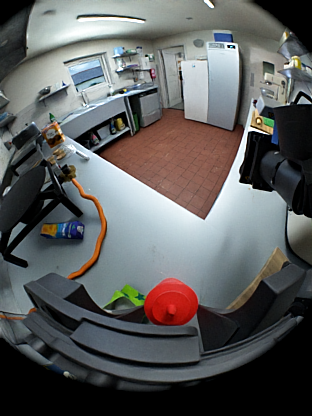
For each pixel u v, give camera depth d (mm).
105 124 2341
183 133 2327
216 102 1930
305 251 86
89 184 461
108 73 2118
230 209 286
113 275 235
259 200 273
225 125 2121
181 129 2458
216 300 152
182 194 1399
